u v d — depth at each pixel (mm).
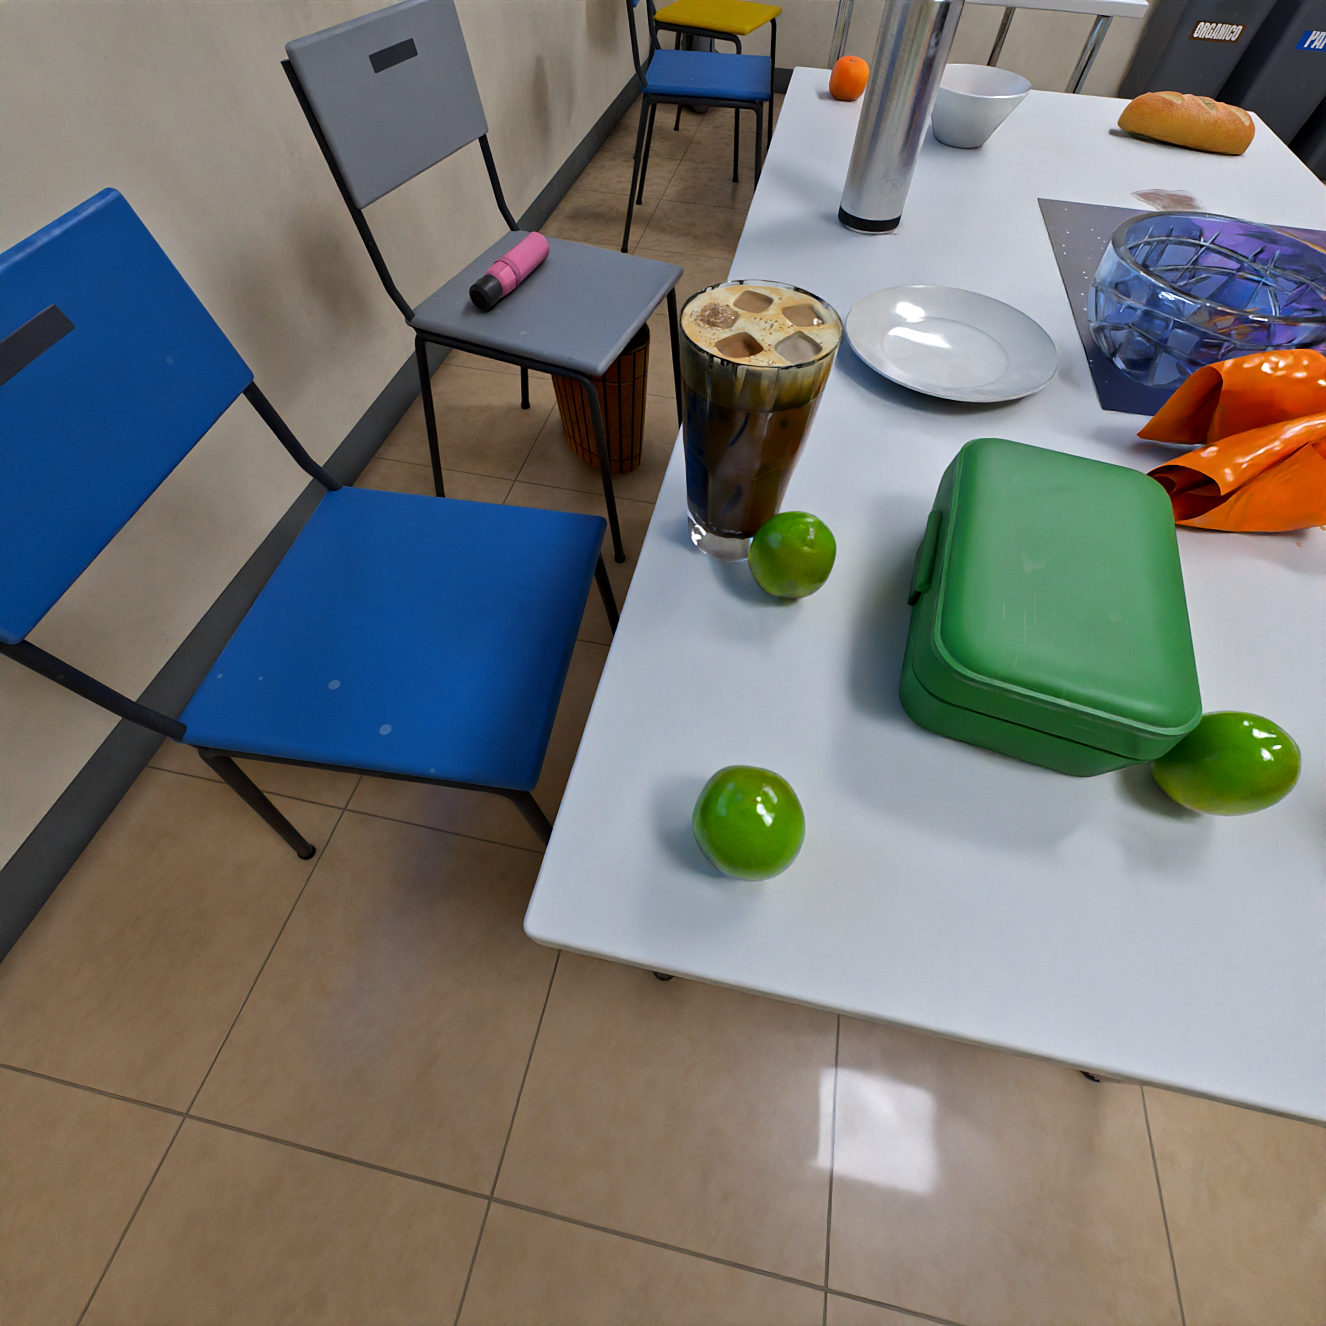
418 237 1587
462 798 1077
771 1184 802
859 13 2965
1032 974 289
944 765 347
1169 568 334
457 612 729
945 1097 859
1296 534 459
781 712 362
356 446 1495
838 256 685
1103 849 323
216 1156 801
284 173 1152
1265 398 428
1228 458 412
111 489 559
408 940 949
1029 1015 279
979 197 787
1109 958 293
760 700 366
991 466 377
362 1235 763
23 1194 775
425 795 1078
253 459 1202
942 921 300
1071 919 303
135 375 575
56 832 961
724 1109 844
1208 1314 747
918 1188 804
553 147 2286
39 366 501
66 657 929
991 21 2900
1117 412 538
